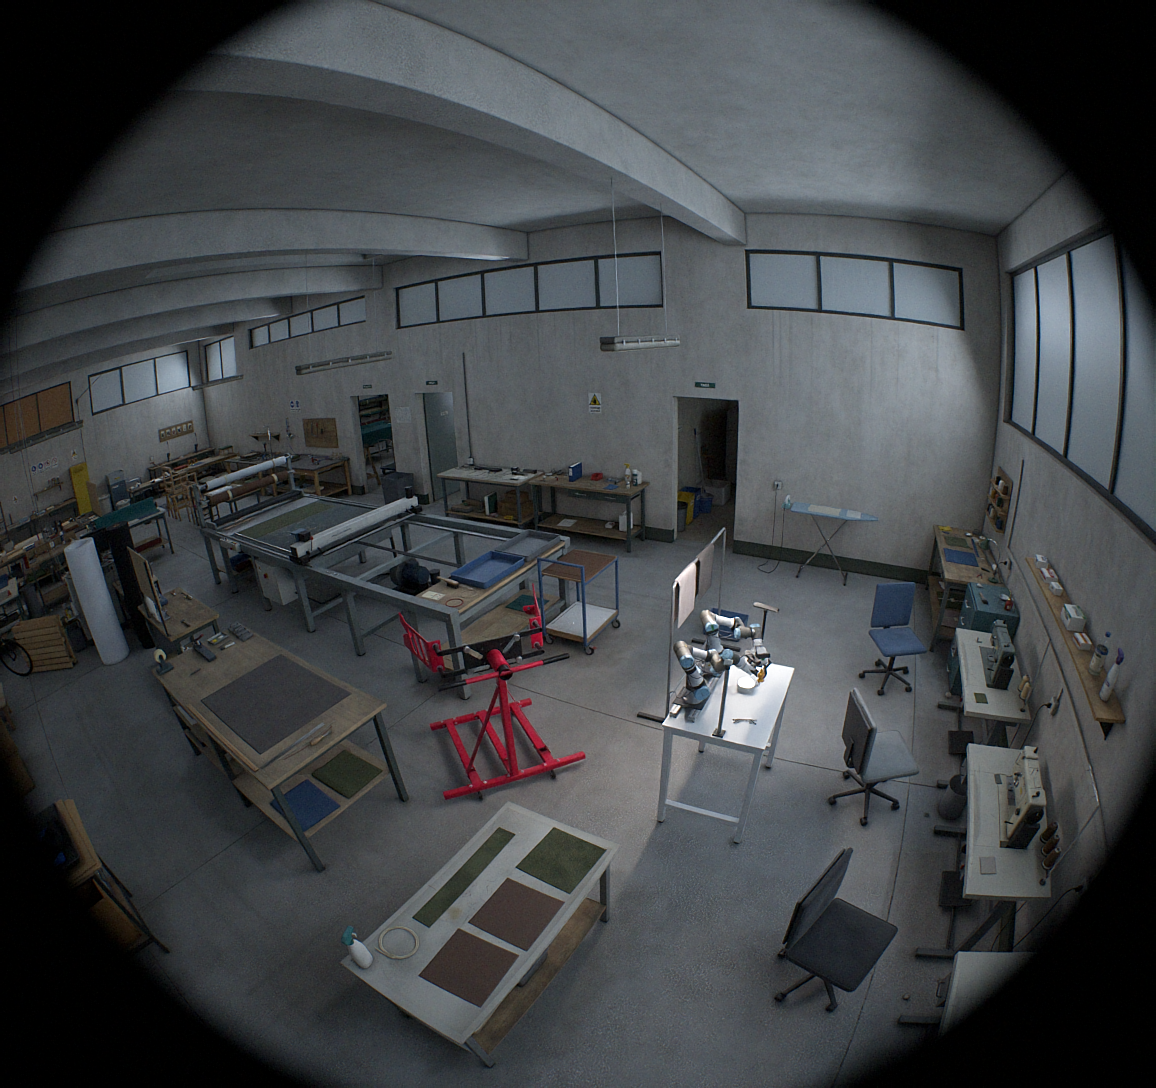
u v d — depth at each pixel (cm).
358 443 1078.2
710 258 630.4
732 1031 182.0
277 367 1136.4
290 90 130.5
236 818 316.5
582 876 221.3
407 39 143.6
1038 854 169.1
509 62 197.1
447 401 1026.4
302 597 568.1
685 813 342.7
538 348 796.7
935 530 574.8
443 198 489.8
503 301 808.5
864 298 563.6
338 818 333.9
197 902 234.4
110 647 483.6
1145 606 152.6
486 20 154.9
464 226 623.9
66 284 248.4
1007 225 374.9
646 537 817.8
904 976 186.2
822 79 196.9
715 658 300.1
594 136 276.5
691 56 195.3
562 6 147.2
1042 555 331.2
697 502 891.9
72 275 240.7
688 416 880.7
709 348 676.6
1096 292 212.7
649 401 743.4
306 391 1103.2
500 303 812.2
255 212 377.5
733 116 278.0
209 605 645.2
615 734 427.5
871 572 665.6
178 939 200.1
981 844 191.1
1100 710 161.1
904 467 601.2
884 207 450.5
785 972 212.6
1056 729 233.5
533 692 484.7
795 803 337.9
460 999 155.8
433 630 590.9
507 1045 181.8
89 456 1070.6
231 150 232.4
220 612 626.9
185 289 572.5
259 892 257.8
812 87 210.5
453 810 350.8
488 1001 155.9
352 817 336.5
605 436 794.5
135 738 377.0
